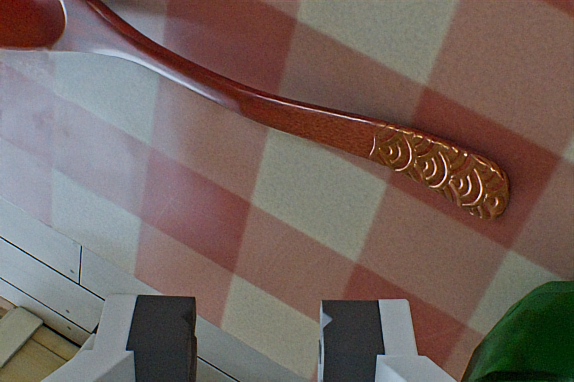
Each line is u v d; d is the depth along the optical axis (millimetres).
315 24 250
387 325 168
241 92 259
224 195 307
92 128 319
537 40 222
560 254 256
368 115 259
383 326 168
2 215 1919
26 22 292
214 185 307
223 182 304
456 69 237
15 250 1975
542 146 239
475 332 290
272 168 289
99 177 334
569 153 236
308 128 258
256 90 259
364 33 244
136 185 326
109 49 276
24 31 293
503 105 237
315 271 308
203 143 297
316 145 275
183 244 333
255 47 264
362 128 254
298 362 343
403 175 266
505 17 222
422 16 233
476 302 282
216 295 342
